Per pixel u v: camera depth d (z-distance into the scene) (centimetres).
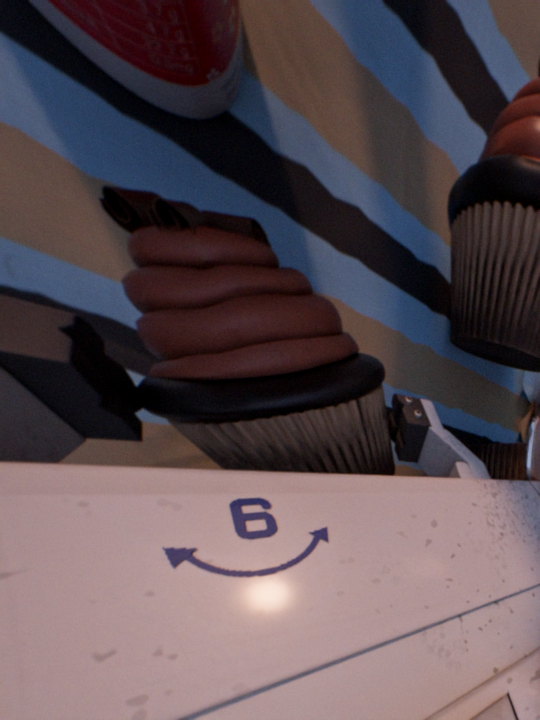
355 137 7.4
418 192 8.6
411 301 10.0
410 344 10.7
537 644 5.7
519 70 8.6
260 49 6.0
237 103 6.2
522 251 7.1
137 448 7.9
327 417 6.0
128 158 5.8
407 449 8.6
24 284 5.8
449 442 8.1
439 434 8.0
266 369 5.1
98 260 6.1
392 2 6.7
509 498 7.0
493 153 6.7
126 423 5.0
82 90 5.2
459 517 5.7
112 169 5.8
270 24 6.0
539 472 9.7
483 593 5.2
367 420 6.9
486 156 6.9
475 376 13.0
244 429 5.3
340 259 8.4
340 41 6.5
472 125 8.6
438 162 8.6
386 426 8.2
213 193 6.6
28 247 5.6
